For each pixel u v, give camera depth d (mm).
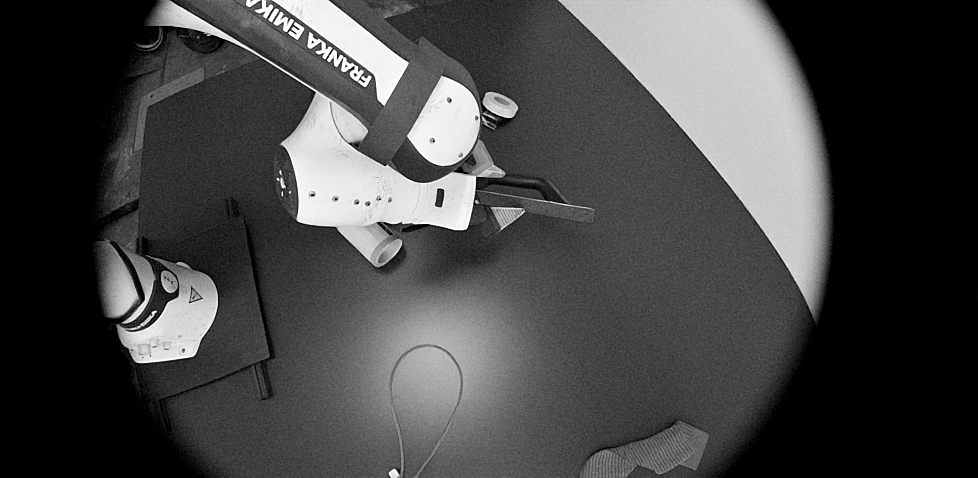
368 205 313
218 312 543
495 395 520
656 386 522
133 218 1522
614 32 840
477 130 260
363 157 313
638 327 566
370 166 313
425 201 365
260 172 700
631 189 689
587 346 553
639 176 703
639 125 766
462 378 527
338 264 613
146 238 622
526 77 829
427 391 522
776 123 541
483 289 595
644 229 649
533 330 565
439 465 474
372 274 605
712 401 507
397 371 534
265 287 591
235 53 2065
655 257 623
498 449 485
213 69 2001
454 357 545
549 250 628
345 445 483
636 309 580
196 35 1911
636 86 824
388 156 226
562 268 613
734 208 672
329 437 487
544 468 472
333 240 633
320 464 469
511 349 551
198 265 579
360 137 264
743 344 547
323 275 603
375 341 554
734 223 656
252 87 816
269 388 509
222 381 516
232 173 699
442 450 484
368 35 190
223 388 512
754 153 610
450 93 230
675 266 615
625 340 556
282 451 474
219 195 675
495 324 569
